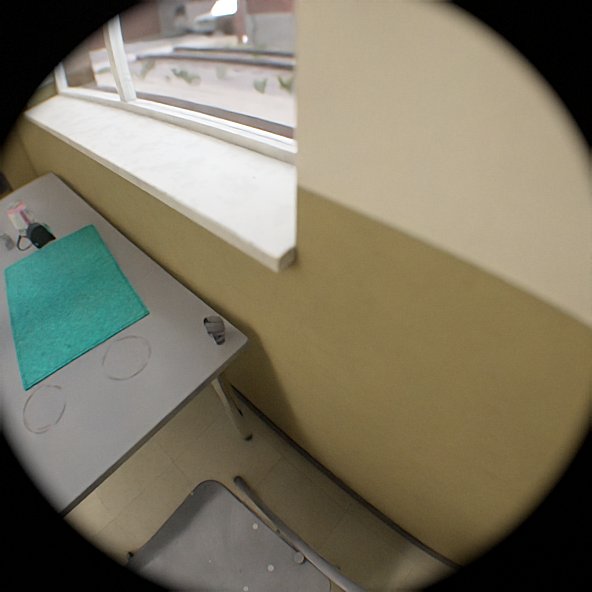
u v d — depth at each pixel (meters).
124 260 0.721
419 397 0.337
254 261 0.408
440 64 0.138
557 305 0.169
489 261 0.187
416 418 0.371
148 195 0.533
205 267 0.554
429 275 0.228
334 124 0.203
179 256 0.621
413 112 0.164
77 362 0.525
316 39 0.171
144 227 0.673
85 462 0.406
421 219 0.204
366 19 0.145
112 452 0.420
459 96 0.142
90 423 0.449
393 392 0.370
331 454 0.786
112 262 0.710
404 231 0.219
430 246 0.212
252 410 1.173
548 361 0.195
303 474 1.025
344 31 0.158
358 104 0.183
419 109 0.160
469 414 0.293
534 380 0.213
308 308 0.386
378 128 0.184
